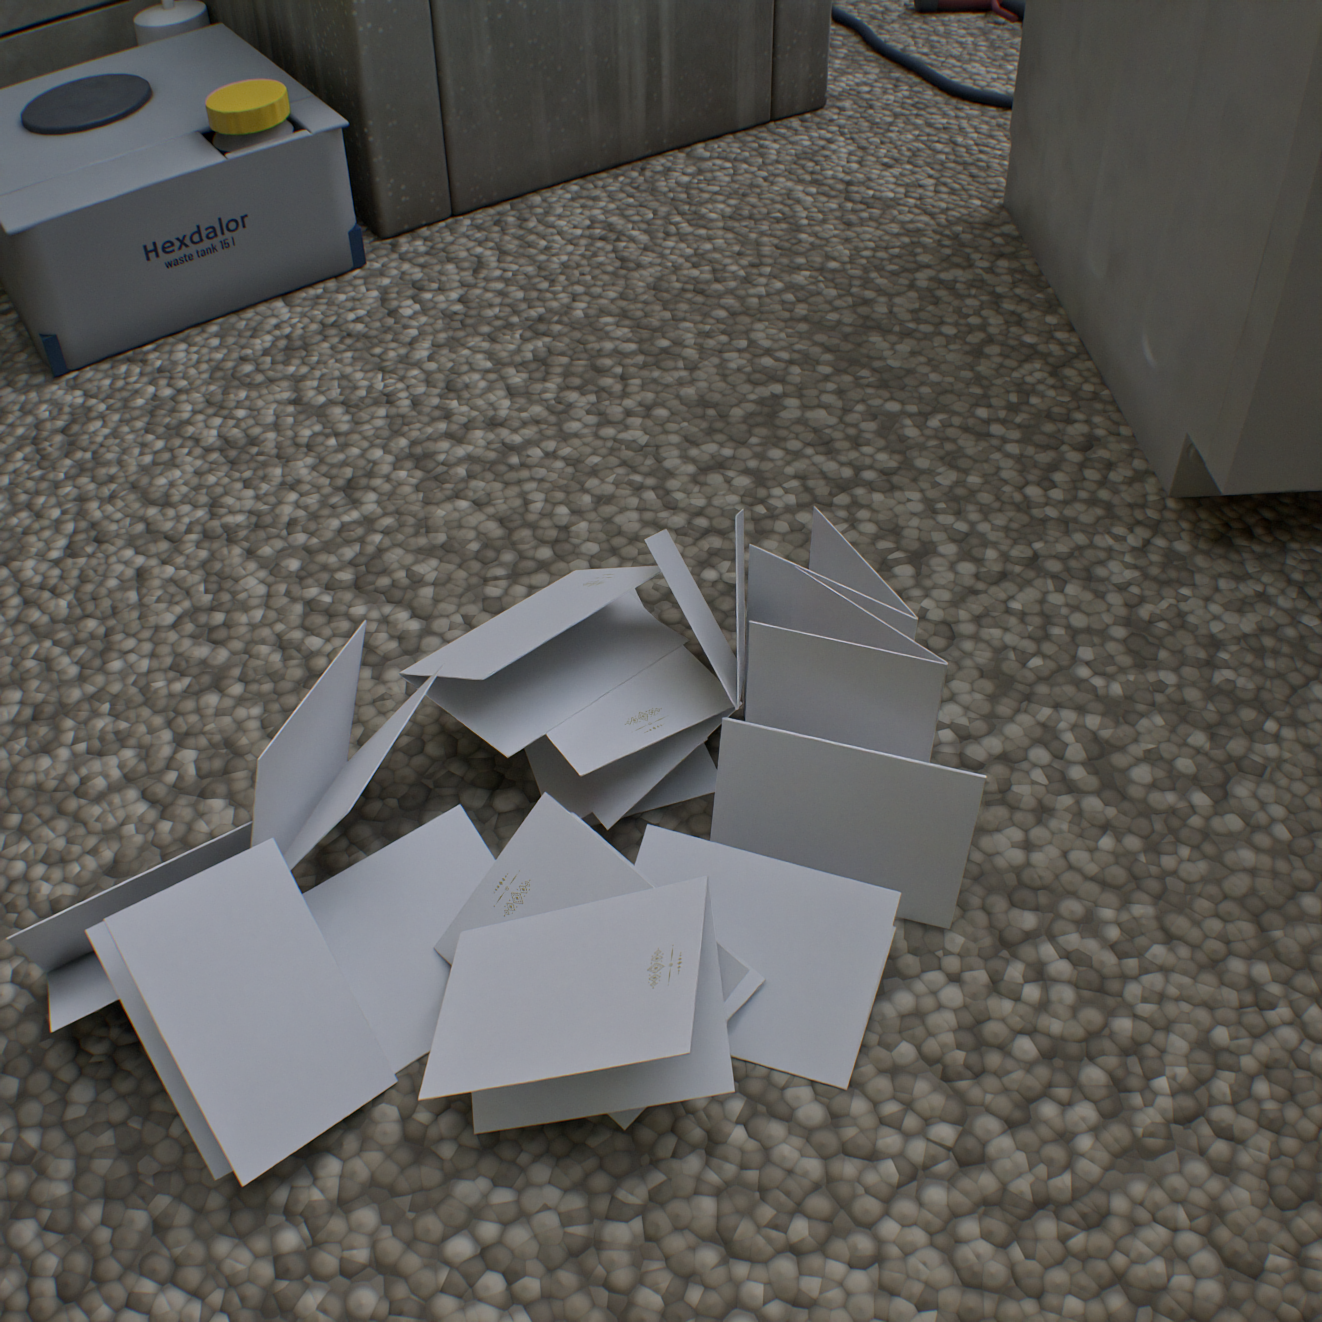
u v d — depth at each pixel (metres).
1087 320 1.266
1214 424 1.021
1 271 1.339
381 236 1.429
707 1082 0.697
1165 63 1.029
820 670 0.809
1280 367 0.939
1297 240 0.865
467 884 0.816
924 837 0.802
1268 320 0.917
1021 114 1.386
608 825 0.866
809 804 0.815
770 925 0.791
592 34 1.418
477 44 1.350
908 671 0.787
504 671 0.903
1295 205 0.860
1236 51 0.915
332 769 0.886
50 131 1.294
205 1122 0.720
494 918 0.783
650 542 0.839
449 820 0.827
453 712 0.875
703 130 1.579
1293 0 0.821
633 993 0.696
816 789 0.808
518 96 1.415
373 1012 0.772
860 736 0.836
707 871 0.807
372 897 0.797
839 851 0.826
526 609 0.932
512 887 0.781
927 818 0.795
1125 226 1.151
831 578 0.884
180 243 1.256
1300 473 1.010
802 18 1.557
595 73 1.450
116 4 1.656
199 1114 0.719
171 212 1.232
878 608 0.813
